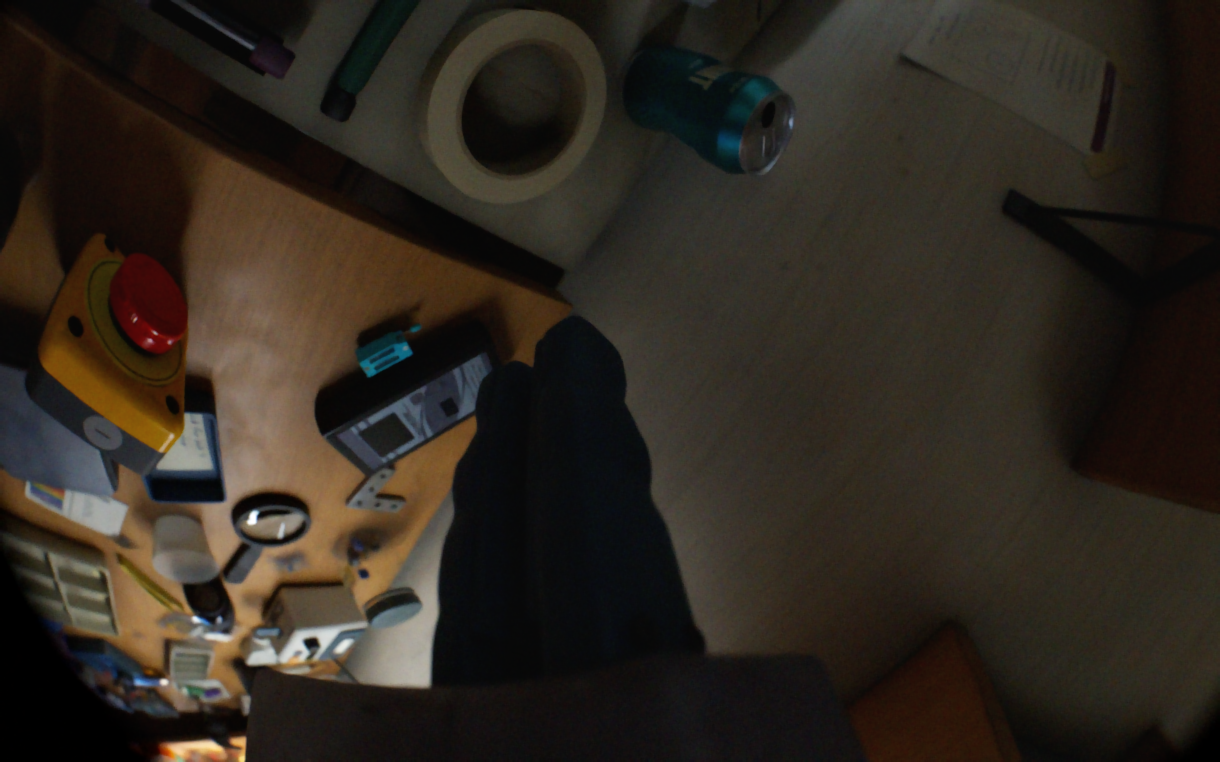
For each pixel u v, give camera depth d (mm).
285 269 148
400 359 213
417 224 526
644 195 372
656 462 290
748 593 229
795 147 325
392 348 209
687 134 243
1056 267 209
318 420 182
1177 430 80
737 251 318
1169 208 153
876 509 218
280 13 105
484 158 231
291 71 124
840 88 324
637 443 75
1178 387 93
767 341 287
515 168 235
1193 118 125
